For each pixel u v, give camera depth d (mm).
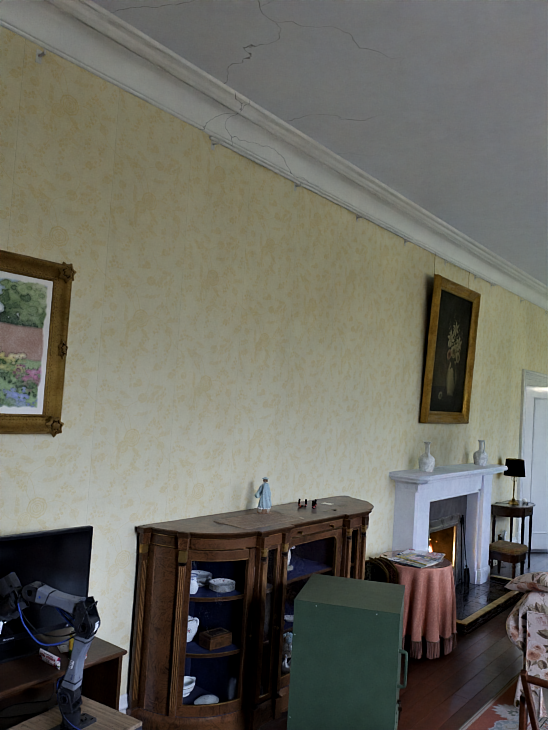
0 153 2823
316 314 4768
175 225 3645
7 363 2839
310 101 3773
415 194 5299
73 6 2915
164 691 3341
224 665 3579
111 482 3321
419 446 6176
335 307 4971
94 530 3243
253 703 3453
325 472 4896
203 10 2946
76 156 3127
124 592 3399
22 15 2866
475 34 3002
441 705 4027
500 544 7221
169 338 3622
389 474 5691
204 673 3664
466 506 6979
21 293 2887
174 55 3328
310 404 4725
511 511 7574
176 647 3318
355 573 4313
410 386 6005
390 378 5693
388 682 2941
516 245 6700
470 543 6926
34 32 2924
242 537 3433
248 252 4149
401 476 5618
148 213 3488
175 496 3677
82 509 3185
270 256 4328
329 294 4902
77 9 2934
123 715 2460
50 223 3021
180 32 3137
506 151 4317
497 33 2983
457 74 3368
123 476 3382
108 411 3300
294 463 4579
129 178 3383
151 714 3352
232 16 2978
